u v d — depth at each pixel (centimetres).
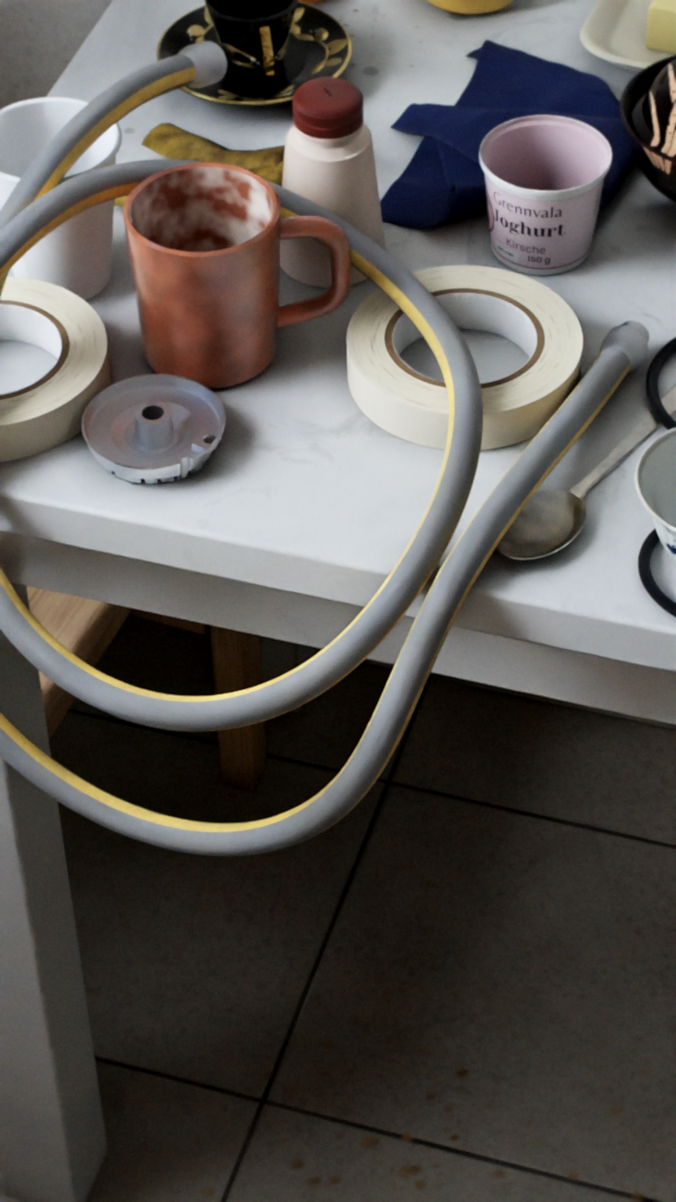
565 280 142.6
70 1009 172.7
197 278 130.2
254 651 203.9
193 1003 198.9
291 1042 196.1
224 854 134.4
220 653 203.1
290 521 128.9
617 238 145.3
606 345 135.3
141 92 136.7
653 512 121.5
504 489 126.1
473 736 218.4
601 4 159.9
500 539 125.5
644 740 217.8
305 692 125.1
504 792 213.8
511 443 132.6
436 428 131.6
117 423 133.1
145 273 131.6
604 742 217.7
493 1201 186.0
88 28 187.4
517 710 220.4
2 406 131.7
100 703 128.5
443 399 131.5
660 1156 188.5
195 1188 187.1
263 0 156.0
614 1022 197.1
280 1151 189.2
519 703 221.0
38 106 139.7
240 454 132.6
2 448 131.7
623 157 148.8
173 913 205.2
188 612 138.9
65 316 136.9
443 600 123.7
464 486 126.1
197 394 134.4
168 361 135.3
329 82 137.4
